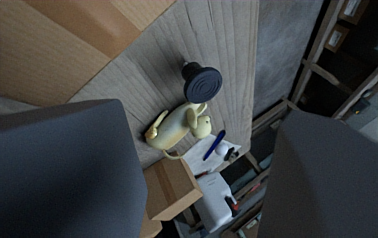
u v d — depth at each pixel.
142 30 0.081
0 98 0.148
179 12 0.184
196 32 0.213
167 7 0.080
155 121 0.274
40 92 0.074
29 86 0.071
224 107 0.388
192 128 0.260
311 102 3.447
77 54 0.073
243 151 0.776
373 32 1.970
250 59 0.318
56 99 0.080
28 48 0.063
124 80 0.203
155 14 0.079
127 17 0.074
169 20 0.184
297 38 1.960
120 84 0.203
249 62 0.322
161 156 0.379
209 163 0.609
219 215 0.521
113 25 0.073
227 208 0.553
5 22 0.055
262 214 0.052
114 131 0.062
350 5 1.619
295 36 1.906
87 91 0.187
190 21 0.199
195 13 0.195
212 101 0.343
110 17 0.070
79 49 0.072
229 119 0.449
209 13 0.205
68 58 0.072
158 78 0.229
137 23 0.078
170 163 0.376
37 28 0.060
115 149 0.062
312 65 2.290
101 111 0.054
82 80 0.081
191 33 0.210
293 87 3.045
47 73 0.071
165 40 0.197
